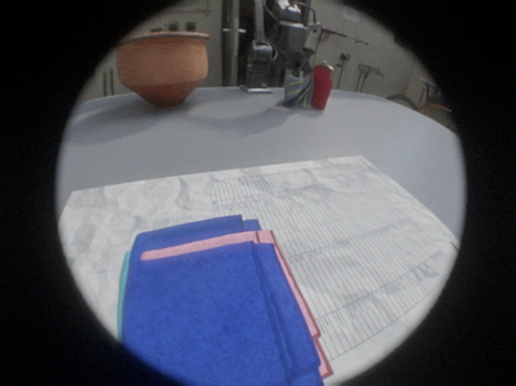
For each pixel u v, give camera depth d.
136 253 0.171
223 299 0.141
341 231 0.235
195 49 0.477
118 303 0.141
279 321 0.136
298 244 0.215
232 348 0.117
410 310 0.157
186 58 0.463
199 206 0.250
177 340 0.115
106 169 0.299
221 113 0.563
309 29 0.519
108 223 0.212
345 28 2.196
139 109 0.565
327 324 0.150
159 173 0.301
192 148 0.375
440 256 0.209
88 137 0.395
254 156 0.369
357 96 1.074
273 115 0.586
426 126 0.755
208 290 0.145
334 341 0.139
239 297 0.143
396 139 0.537
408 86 3.291
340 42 2.318
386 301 0.166
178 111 0.558
